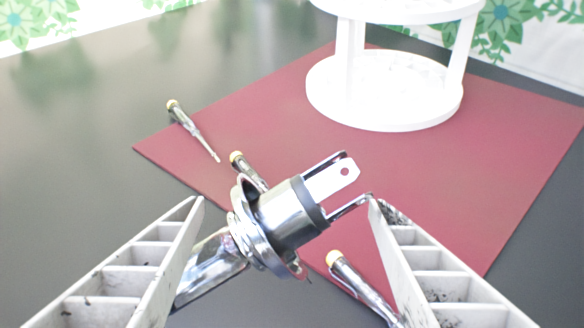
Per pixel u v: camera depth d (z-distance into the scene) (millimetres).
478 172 457
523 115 538
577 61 566
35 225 419
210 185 452
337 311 339
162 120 557
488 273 362
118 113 573
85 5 768
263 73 650
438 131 516
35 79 655
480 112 546
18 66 692
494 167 462
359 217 411
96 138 530
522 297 344
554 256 374
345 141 505
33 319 91
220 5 886
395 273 121
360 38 630
